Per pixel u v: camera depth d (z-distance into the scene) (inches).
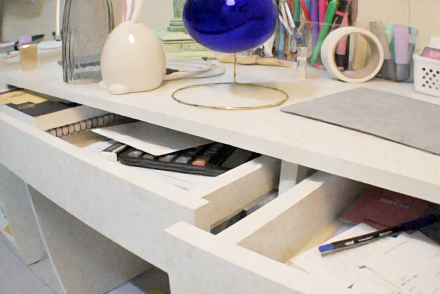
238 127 13.44
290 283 7.10
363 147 11.70
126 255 42.48
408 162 10.56
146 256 12.42
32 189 31.18
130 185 11.41
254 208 12.89
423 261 10.24
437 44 21.51
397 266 10.12
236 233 9.42
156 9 37.94
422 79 19.31
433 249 10.81
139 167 16.72
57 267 35.23
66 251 35.72
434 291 8.73
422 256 10.50
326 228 13.72
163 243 11.42
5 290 39.07
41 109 19.85
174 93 17.88
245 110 15.46
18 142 16.73
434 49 20.53
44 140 14.65
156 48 17.94
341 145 11.86
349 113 14.60
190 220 10.15
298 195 11.28
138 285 43.39
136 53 17.34
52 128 19.98
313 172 13.93
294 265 11.15
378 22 21.42
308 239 12.71
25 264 45.16
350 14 22.89
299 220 11.49
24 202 42.65
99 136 23.05
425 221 12.95
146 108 15.72
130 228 12.37
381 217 14.00
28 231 43.93
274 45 29.84
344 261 11.10
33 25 56.52
